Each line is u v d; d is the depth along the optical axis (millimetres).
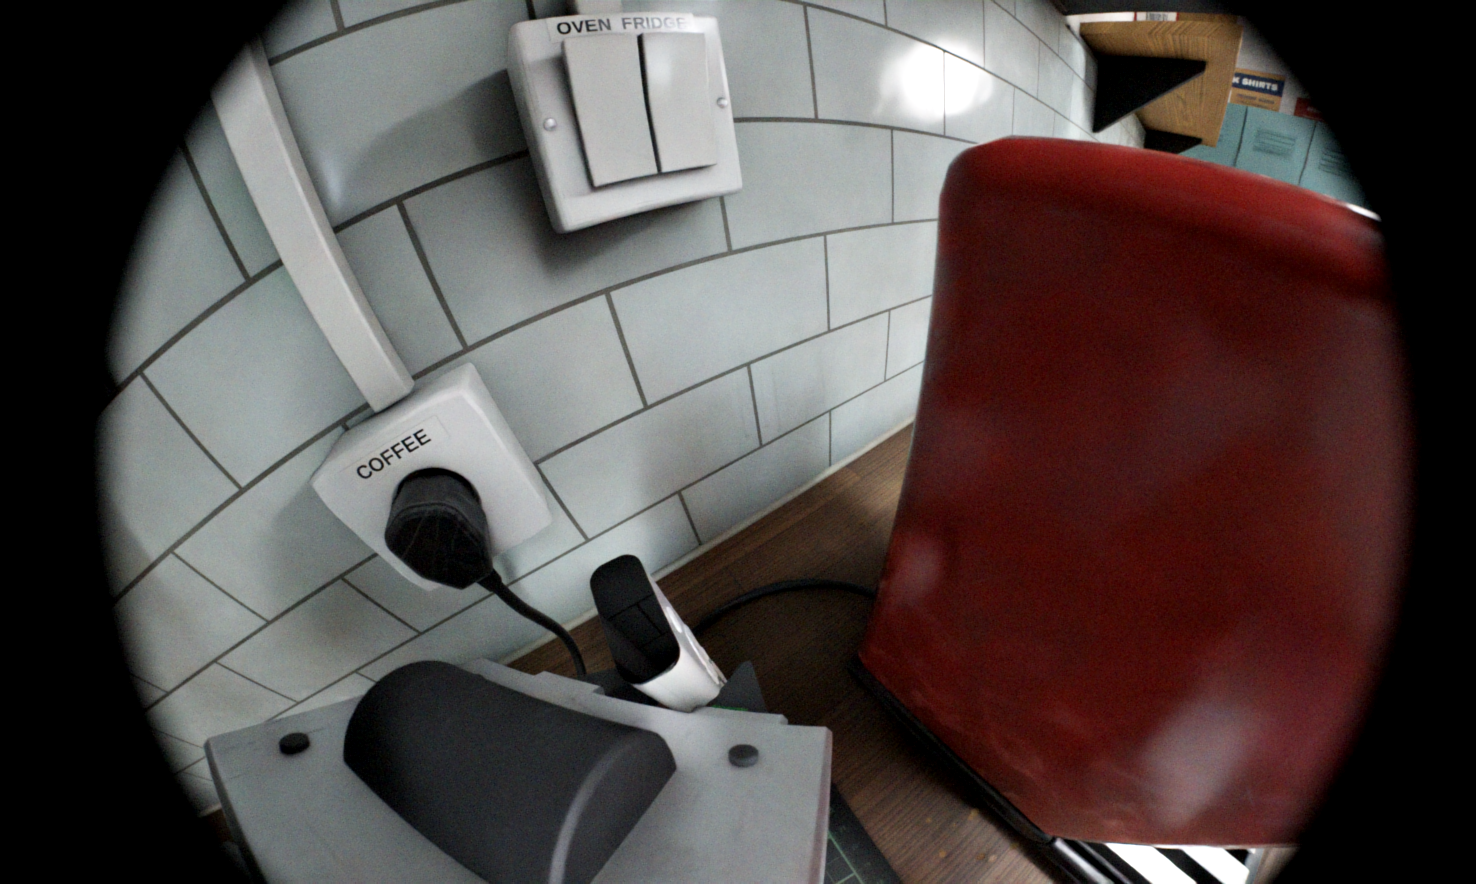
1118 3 137
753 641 248
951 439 72
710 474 276
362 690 169
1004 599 78
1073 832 82
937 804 149
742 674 131
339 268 81
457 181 100
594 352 180
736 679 125
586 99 83
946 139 224
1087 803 72
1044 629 70
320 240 71
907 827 143
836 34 137
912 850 133
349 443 103
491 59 79
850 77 159
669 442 239
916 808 150
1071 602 60
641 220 156
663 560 295
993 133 246
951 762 151
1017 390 54
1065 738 74
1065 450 51
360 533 107
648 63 83
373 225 88
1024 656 79
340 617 144
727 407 252
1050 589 64
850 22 135
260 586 103
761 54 130
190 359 54
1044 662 73
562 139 91
